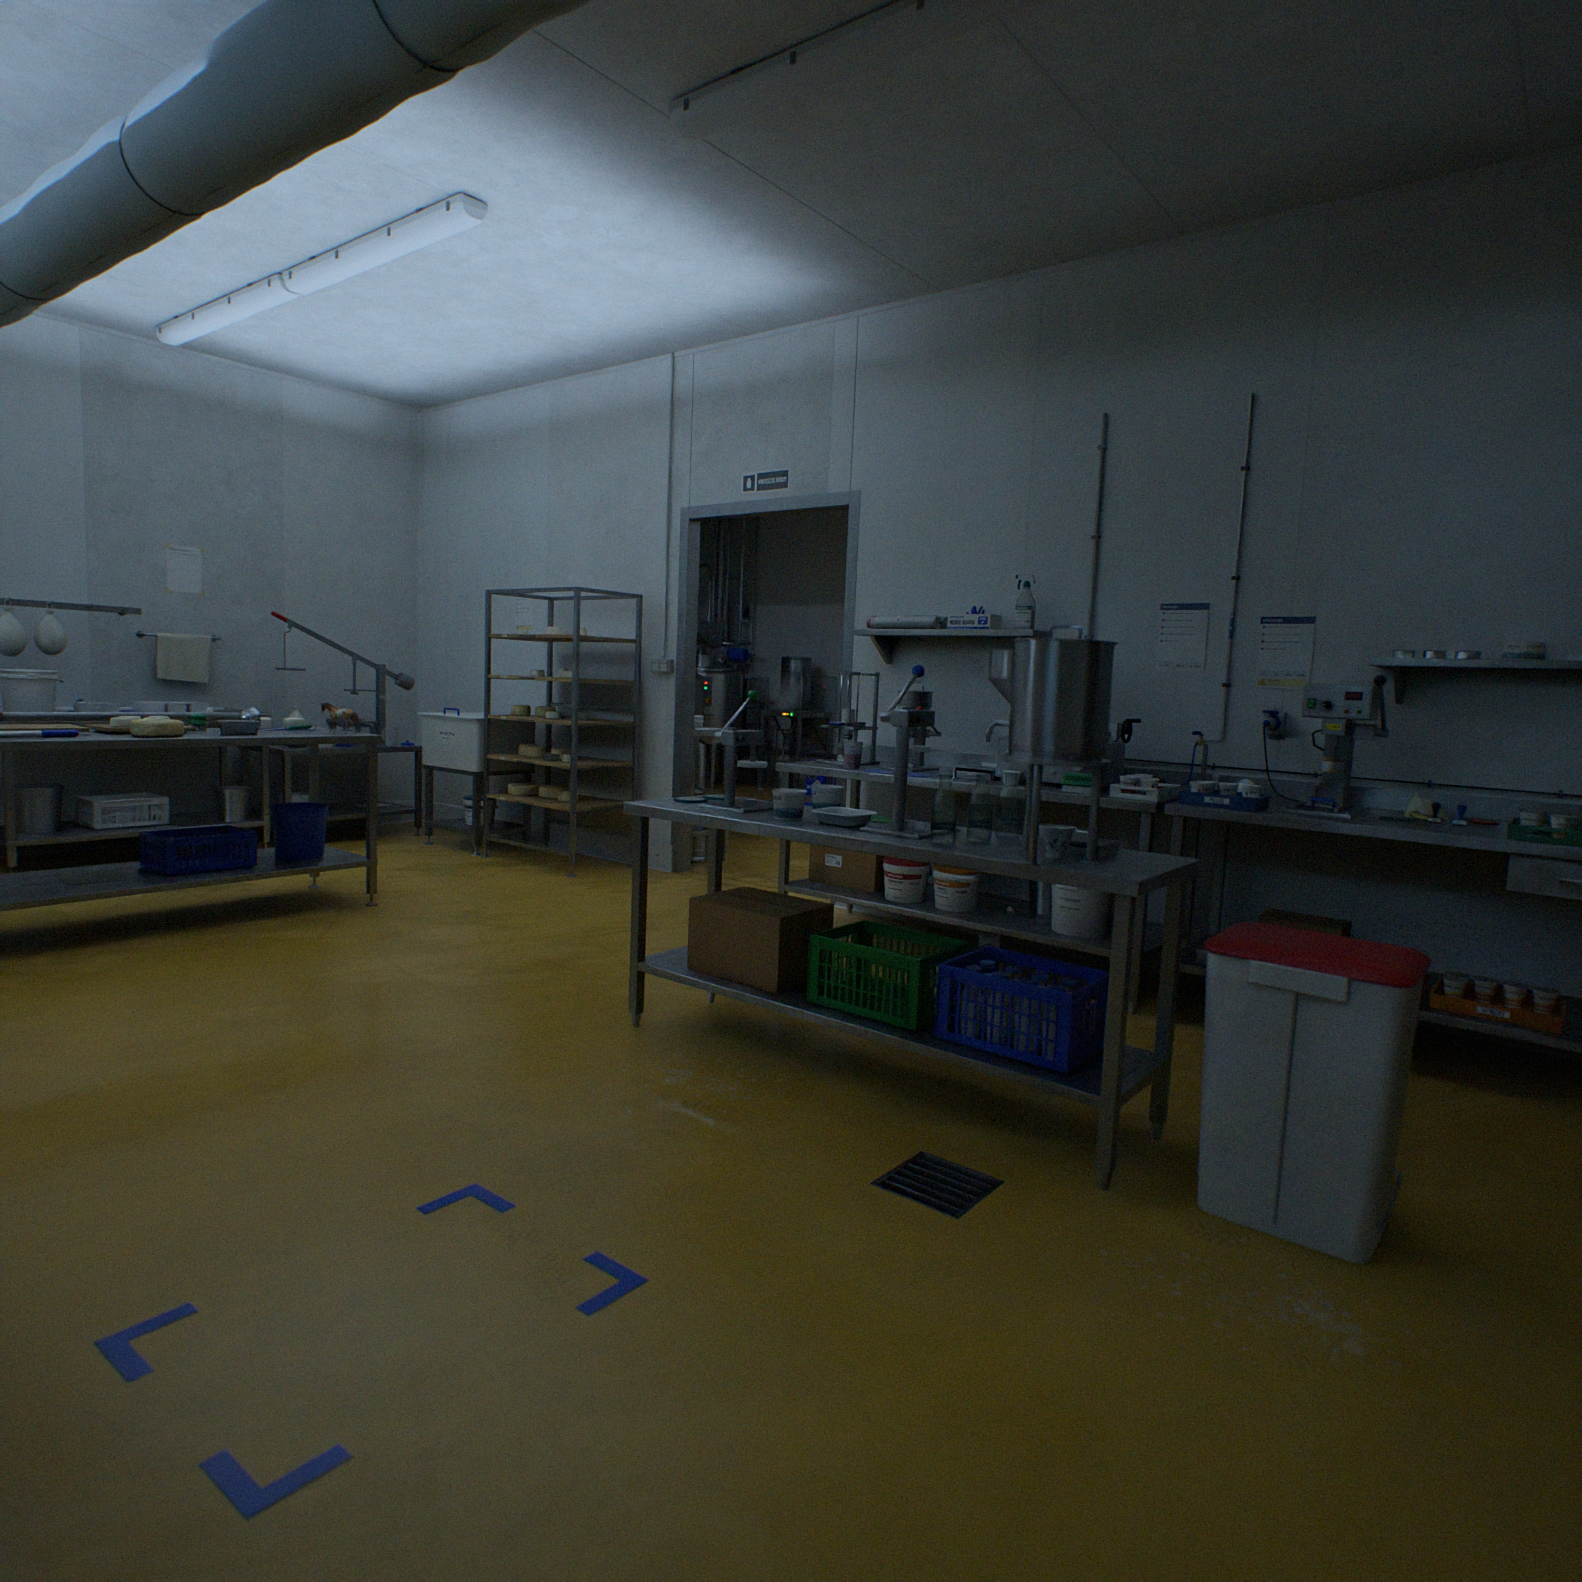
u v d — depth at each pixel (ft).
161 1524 4.850
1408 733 13.085
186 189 10.906
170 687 22.149
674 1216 7.782
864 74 10.925
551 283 17.175
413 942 15.152
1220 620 14.415
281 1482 5.118
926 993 9.836
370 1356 6.075
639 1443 5.476
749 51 10.611
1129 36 10.119
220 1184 7.981
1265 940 7.931
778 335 18.930
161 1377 5.831
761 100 10.944
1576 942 12.151
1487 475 12.426
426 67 8.451
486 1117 9.359
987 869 8.847
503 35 8.052
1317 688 12.567
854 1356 6.254
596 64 10.951
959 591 16.921
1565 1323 6.915
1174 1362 6.329
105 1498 4.987
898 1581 4.704
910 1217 7.913
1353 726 12.649
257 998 12.373
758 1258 7.266
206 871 15.738
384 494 25.514
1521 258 12.109
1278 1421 5.853
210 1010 11.887
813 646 39.025
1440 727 12.868
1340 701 12.420
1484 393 12.400
